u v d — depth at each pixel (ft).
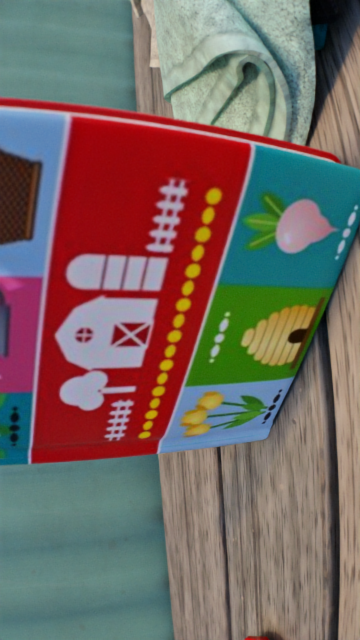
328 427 0.789
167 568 1.487
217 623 1.099
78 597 1.337
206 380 0.759
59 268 0.565
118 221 0.559
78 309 0.606
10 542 1.305
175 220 0.584
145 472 1.552
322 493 0.775
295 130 0.789
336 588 0.743
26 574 1.325
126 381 0.702
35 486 1.407
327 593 0.738
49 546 1.364
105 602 1.376
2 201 0.496
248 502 0.991
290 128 0.791
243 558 1.000
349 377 0.728
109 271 0.592
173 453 1.362
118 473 1.513
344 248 0.712
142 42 1.614
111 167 0.520
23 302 0.572
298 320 0.757
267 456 0.932
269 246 0.656
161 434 0.805
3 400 0.644
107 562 1.439
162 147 0.529
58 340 0.621
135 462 1.530
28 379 0.639
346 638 0.670
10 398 0.647
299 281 0.711
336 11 0.637
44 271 0.560
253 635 0.940
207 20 0.682
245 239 0.636
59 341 0.622
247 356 0.761
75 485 1.461
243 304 0.697
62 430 0.718
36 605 1.276
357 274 0.712
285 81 0.713
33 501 1.383
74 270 0.574
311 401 0.813
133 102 1.748
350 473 0.713
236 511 1.036
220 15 0.673
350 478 0.712
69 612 1.334
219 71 0.797
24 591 1.288
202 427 0.831
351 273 0.725
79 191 0.522
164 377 0.724
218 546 1.111
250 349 0.754
